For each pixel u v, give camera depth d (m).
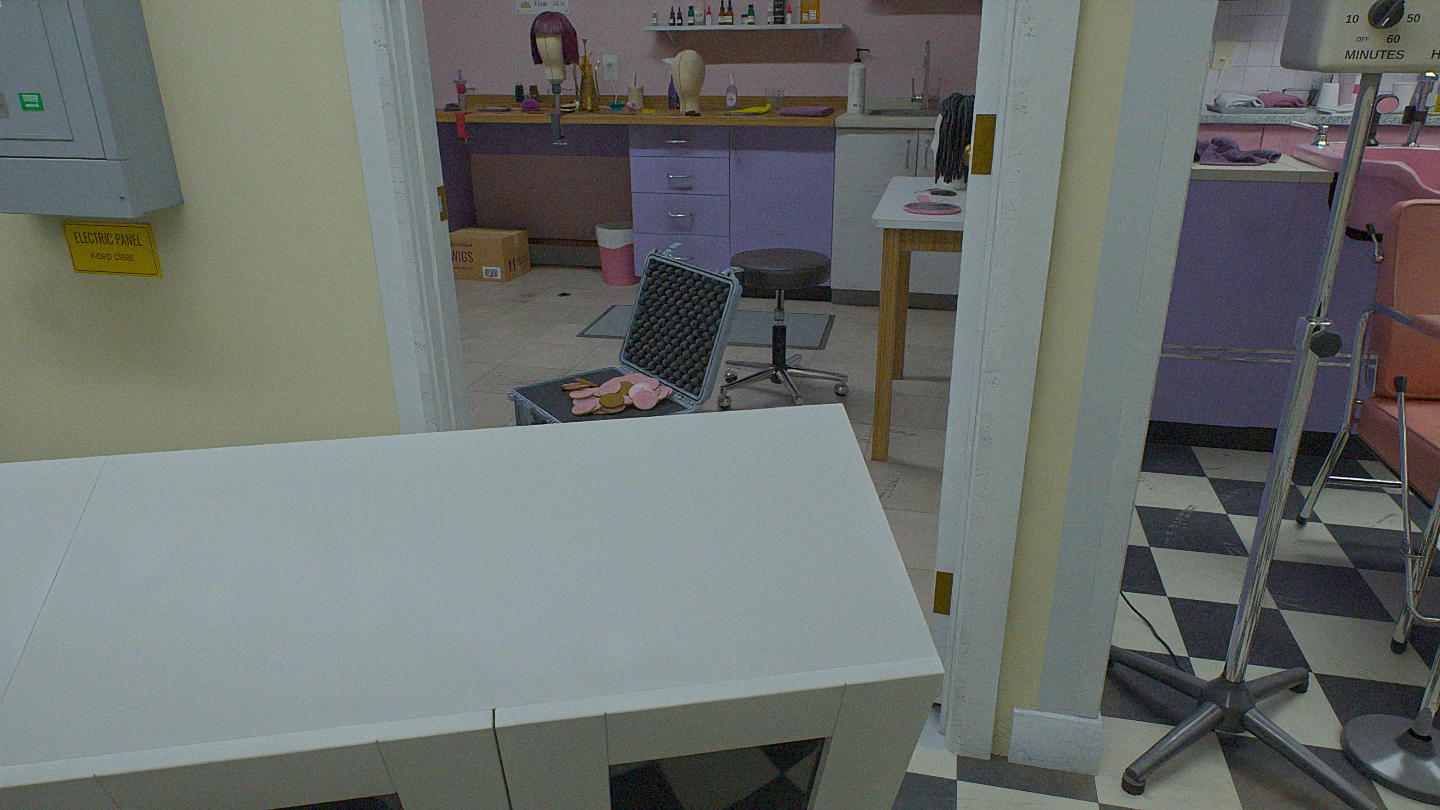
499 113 4.681
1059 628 1.591
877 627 0.842
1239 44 4.294
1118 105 1.286
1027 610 1.593
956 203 2.834
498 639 0.811
